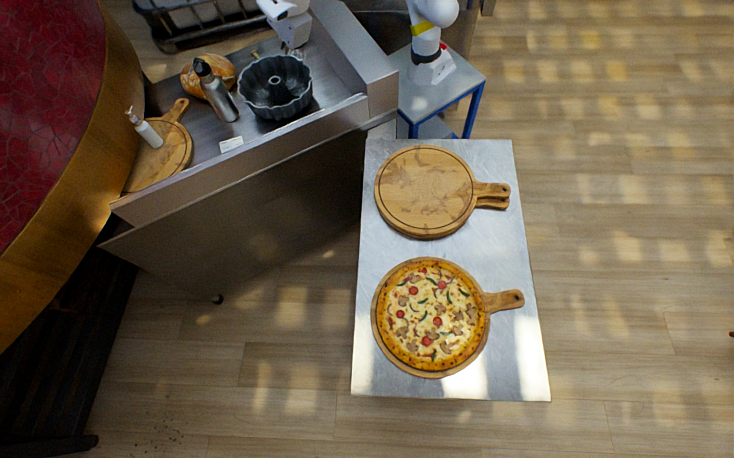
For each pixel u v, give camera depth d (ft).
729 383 5.365
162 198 3.591
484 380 3.069
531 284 3.414
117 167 3.657
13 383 5.742
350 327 5.926
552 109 7.768
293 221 5.193
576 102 7.827
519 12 9.188
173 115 4.305
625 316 5.839
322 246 6.574
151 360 5.816
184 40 9.201
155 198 3.546
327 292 6.196
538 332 3.223
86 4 3.684
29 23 2.827
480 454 5.094
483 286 3.423
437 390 3.049
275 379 5.623
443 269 3.412
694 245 6.318
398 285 3.362
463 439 5.181
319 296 6.171
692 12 8.946
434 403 5.396
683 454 5.006
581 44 8.600
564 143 7.368
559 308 5.934
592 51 8.485
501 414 5.300
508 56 8.517
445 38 5.846
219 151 4.118
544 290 6.072
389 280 3.356
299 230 5.484
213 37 9.209
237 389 5.581
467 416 5.305
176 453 5.238
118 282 5.811
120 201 3.430
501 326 3.257
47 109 2.947
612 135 7.411
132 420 5.448
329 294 6.180
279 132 3.724
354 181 5.159
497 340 3.206
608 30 8.776
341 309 6.060
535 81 8.139
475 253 3.570
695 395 5.313
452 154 3.956
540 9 9.208
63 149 3.091
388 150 4.156
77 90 3.235
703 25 8.728
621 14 9.011
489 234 3.653
